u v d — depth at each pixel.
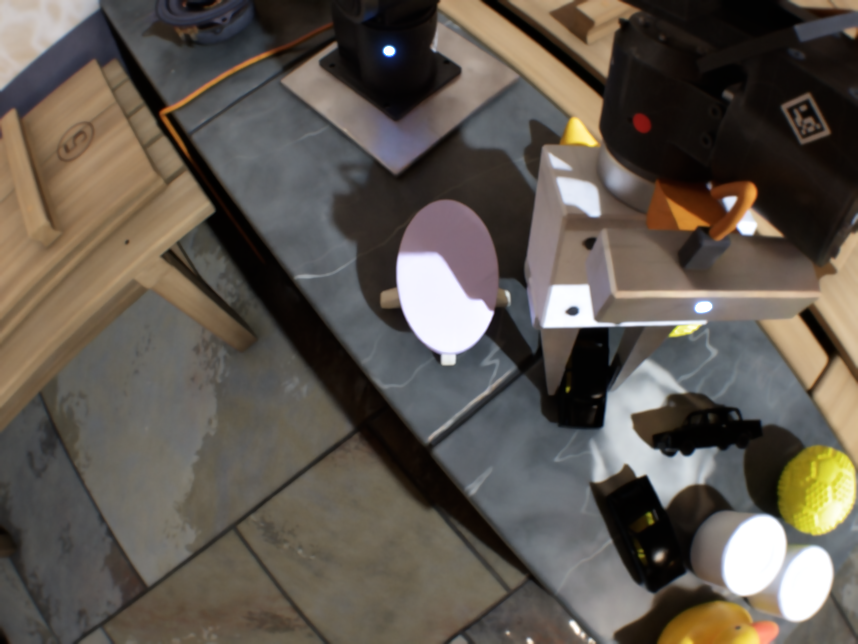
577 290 0.242
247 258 0.953
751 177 0.145
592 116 0.429
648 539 0.309
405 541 0.827
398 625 0.788
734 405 0.363
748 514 0.302
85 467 0.847
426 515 0.838
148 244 0.506
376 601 0.799
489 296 0.326
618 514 0.326
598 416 0.343
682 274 0.161
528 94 0.433
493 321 0.380
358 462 0.860
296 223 0.400
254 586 0.802
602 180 0.217
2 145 0.480
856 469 0.350
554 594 0.332
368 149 0.408
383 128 0.413
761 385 0.367
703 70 0.140
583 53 0.432
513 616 0.792
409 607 0.797
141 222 0.513
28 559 0.790
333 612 0.793
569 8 0.449
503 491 0.350
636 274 0.161
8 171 0.469
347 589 0.803
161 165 0.531
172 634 0.771
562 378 0.351
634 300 0.162
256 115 0.428
